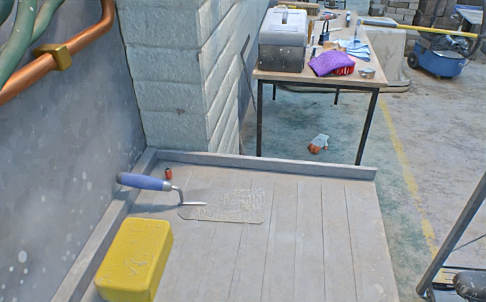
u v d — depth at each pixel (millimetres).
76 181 524
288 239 613
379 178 2040
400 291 1443
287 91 2939
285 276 552
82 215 548
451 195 1926
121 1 599
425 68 3216
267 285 537
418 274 1511
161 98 720
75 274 513
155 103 730
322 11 2292
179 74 679
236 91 1089
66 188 500
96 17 535
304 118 2583
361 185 731
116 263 509
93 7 524
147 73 687
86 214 560
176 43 638
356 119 2584
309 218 654
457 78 3241
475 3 4836
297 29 1373
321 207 678
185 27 616
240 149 1476
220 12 763
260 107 1575
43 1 414
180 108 730
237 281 542
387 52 2824
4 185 381
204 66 675
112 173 637
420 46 3223
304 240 612
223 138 945
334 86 1460
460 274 1202
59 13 447
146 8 603
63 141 484
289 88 2927
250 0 2326
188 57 653
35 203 435
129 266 505
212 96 768
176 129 769
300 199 693
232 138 1090
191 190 709
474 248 1624
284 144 2309
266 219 651
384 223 1755
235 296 521
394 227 1733
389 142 2345
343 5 5449
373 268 565
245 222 642
